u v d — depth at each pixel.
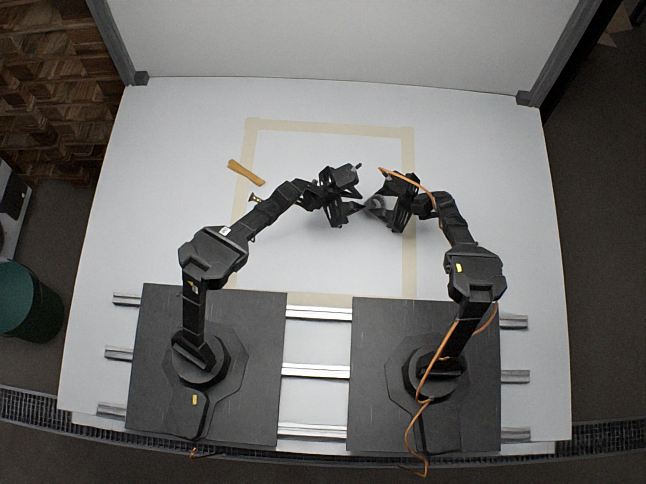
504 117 1.513
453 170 1.439
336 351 1.248
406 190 1.148
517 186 1.424
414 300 1.260
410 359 1.133
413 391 1.126
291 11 1.284
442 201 1.105
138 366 1.189
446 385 1.103
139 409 1.150
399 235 1.363
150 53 1.451
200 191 1.406
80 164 2.250
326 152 1.455
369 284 1.313
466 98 1.537
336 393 1.210
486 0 1.186
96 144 2.193
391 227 1.192
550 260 1.341
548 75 1.375
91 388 1.199
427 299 1.299
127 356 1.204
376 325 1.237
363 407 1.163
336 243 1.353
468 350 1.214
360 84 1.548
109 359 1.229
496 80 1.486
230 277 1.315
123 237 1.353
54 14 1.388
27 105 1.756
